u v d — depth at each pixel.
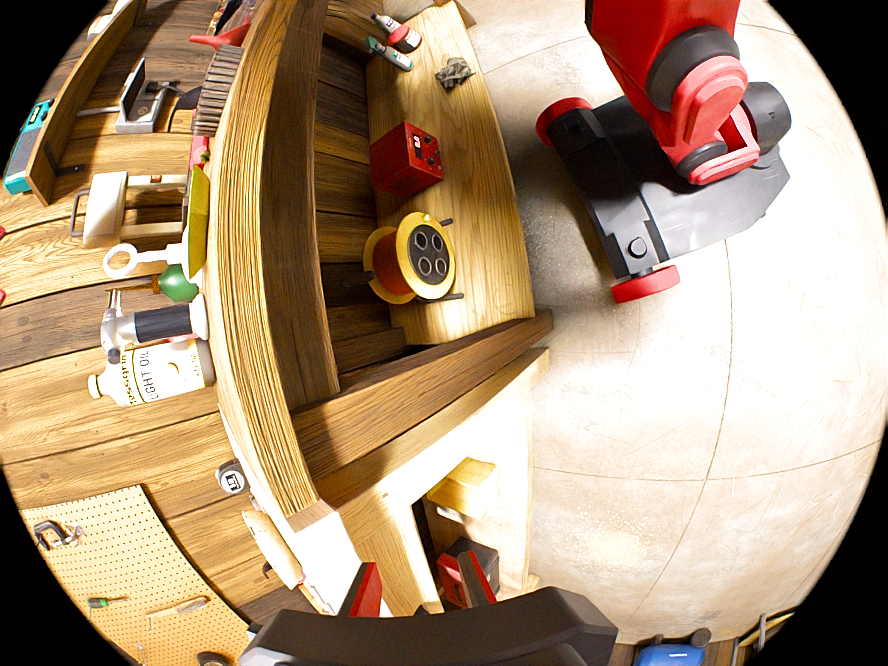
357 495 0.260
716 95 0.089
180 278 0.350
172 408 0.439
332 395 0.247
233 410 0.183
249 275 0.157
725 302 0.477
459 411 0.476
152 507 0.313
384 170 0.723
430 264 0.676
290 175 0.215
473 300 0.802
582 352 0.797
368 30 0.957
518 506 0.744
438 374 0.355
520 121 0.774
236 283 0.150
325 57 0.774
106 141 0.209
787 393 0.316
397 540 0.305
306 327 0.230
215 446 0.516
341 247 0.903
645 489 0.665
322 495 0.258
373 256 0.698
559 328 0.837
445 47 0.673
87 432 0.215
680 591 0.461
